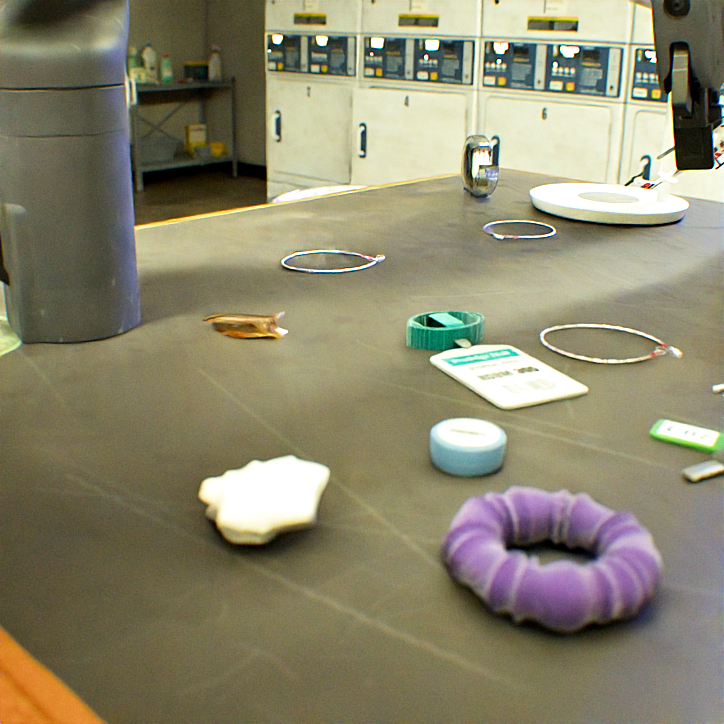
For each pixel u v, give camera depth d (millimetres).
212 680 313
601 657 326
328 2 4314
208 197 6048
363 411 531
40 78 571
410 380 578
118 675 314
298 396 551
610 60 3392
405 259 866
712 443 488
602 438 501
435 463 467
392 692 309
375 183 4268
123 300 648
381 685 312
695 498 438
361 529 409
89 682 310
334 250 883
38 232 605
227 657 324
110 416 519
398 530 408
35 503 424
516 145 3769
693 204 1164
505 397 544
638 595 338
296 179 4768
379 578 373
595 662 324
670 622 346
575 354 627
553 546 397
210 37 6766
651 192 1147
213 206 5762
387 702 304
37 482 444
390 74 4162
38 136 583
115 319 645
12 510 418
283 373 586
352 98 4356
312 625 343
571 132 3575
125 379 572
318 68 4468
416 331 629
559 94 3575
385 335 658
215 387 562
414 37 4007
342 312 708
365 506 428
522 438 500
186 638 334
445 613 351
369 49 4214
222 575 373
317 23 4397
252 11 6378
